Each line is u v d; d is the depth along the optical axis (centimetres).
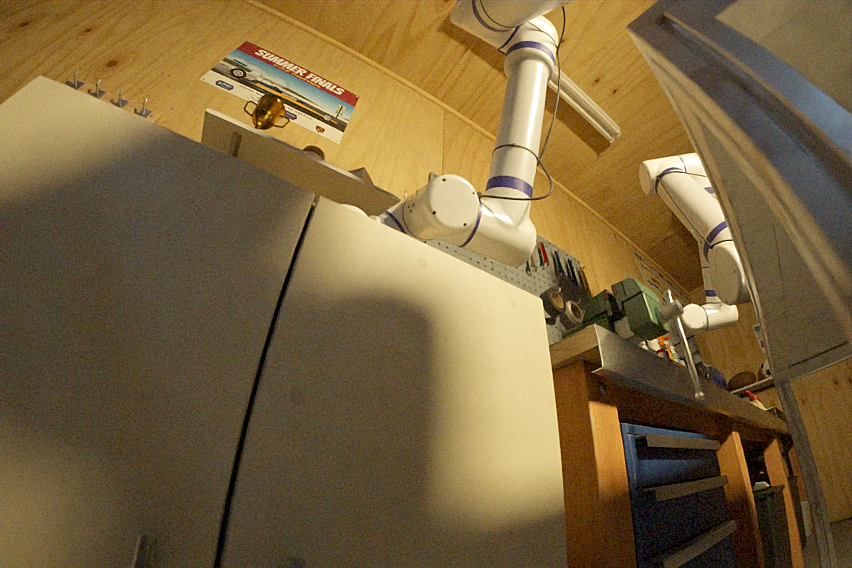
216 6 129.0
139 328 22.1
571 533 41.9
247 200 33.2
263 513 21.2
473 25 73.2
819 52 15.3
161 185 28.2
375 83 168.6
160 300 24.1
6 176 18.7
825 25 13.7
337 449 26.9
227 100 107.2
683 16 15.0
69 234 21.1
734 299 66.9
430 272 43.4
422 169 152.0
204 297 26.4
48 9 74.0
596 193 245.7
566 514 44.1
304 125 123.1
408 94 182.1
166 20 106.9
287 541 21.0
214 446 21.7
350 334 33.0
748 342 269.0
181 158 30.6
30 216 19.3
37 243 19.1
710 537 50.1
